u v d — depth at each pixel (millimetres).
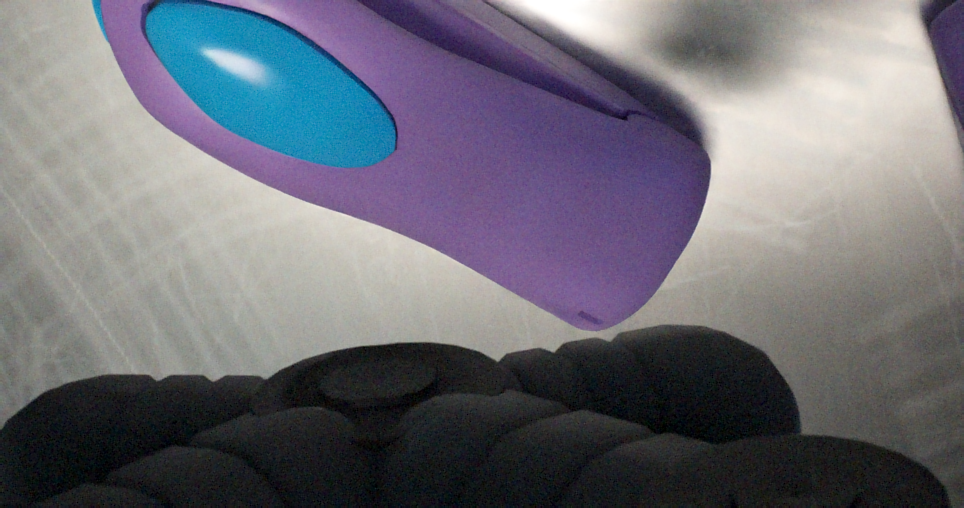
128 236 337
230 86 260
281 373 118
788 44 307
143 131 331
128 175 333
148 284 338
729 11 307
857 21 304
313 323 335
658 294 322
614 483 97
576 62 309
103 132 332
